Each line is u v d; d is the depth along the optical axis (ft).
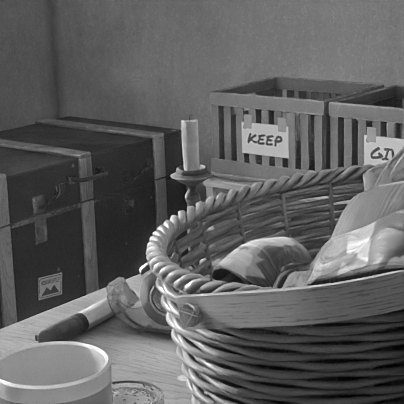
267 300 2.301
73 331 3.495
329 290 2.223
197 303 2.426
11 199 9.432
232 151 10.022
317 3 10.242
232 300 2.361
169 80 11.513
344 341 2.423
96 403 2.450
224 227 3.160
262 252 2.739
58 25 12.317
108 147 10.385
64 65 12.393
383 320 2.392
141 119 11.865
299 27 10.415
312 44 10.367
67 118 11.885
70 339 3.499
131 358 3.367
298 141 10.399
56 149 10.193
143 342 3.487
